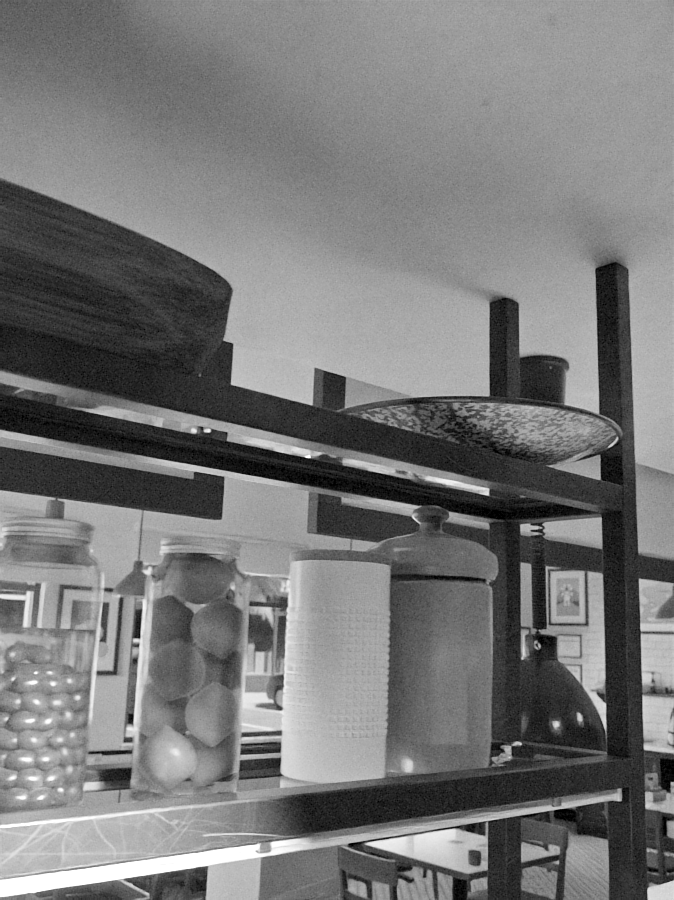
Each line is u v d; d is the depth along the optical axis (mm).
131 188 1238
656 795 6008
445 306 1628
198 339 902
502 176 1168
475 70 953
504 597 1464
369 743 1019
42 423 970
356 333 1791
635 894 1215
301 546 7577
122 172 1196
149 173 1196
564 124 1045
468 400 1077
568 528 2711
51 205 772
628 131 1053
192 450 1090
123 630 6448
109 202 1281
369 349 1887
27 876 691
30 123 1086
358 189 1217
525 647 1807
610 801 1261
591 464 2843
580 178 1164
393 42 913
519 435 1142
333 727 1007
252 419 886
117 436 1028
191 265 884
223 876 4465
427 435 1056
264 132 1088
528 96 994
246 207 1281
